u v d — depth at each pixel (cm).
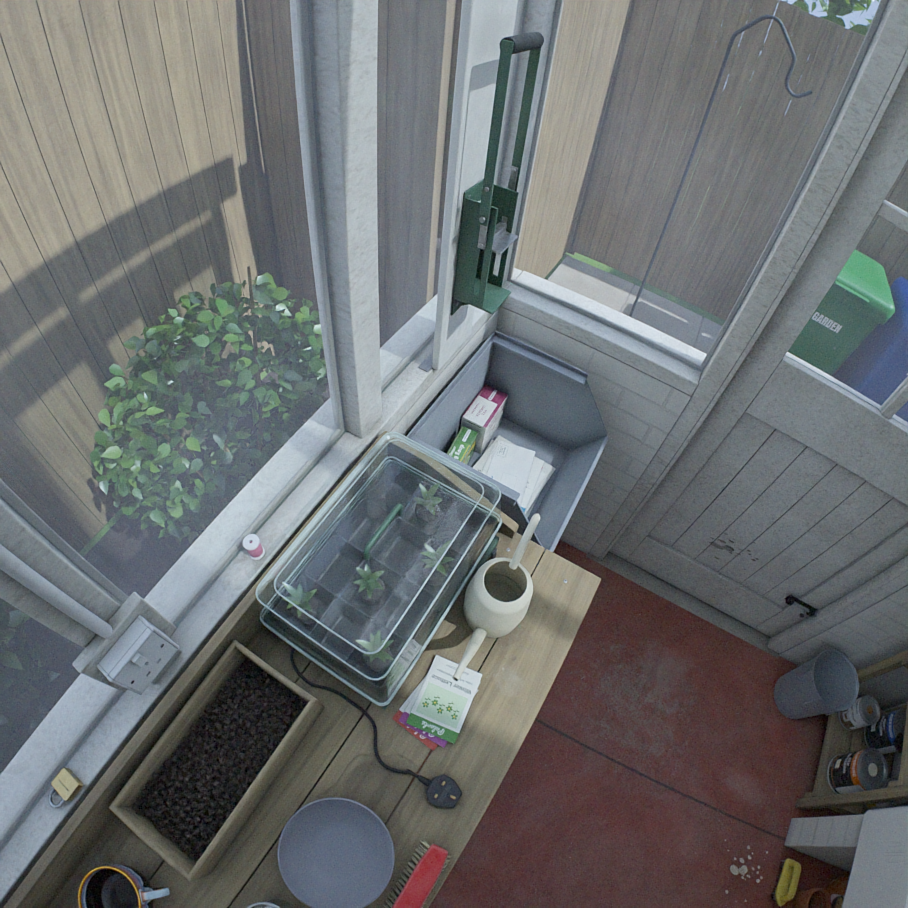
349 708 76.7
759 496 134.4
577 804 138.1
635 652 169.3
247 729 72.1
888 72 52.4
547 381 133.2
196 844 57.9
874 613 127.7
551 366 127.3
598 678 163.3
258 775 62.2
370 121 54.6
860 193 70.7
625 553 186.4
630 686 161.9
